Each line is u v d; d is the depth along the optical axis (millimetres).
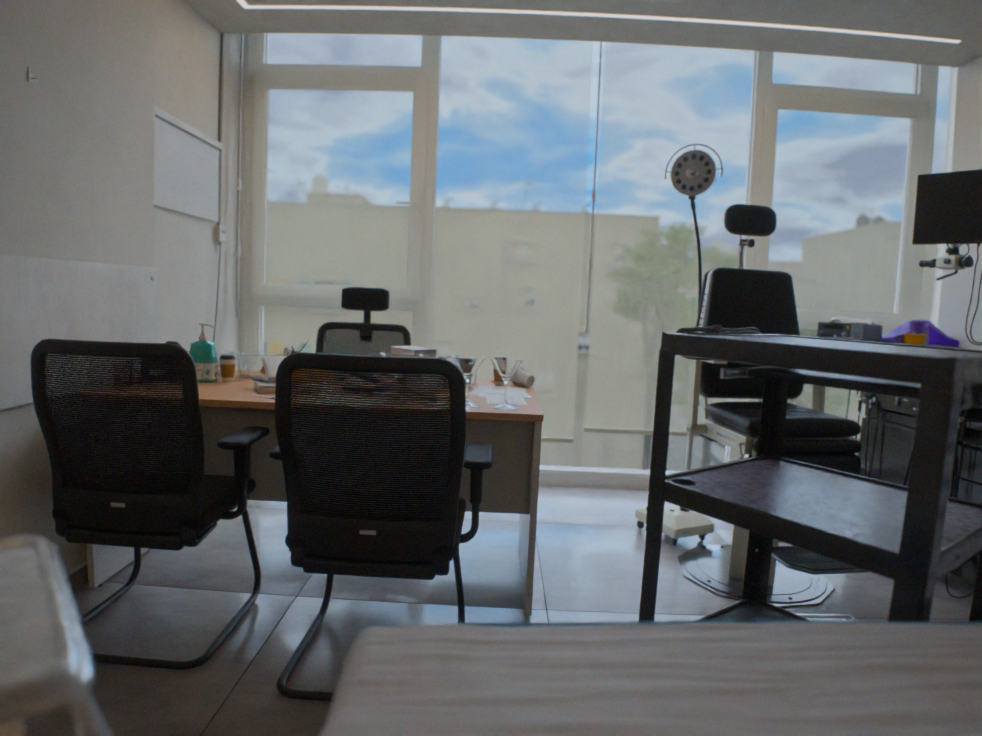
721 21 2974
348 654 938
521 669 860
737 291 2702
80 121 2143
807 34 3041
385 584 2440
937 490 1089
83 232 2203
